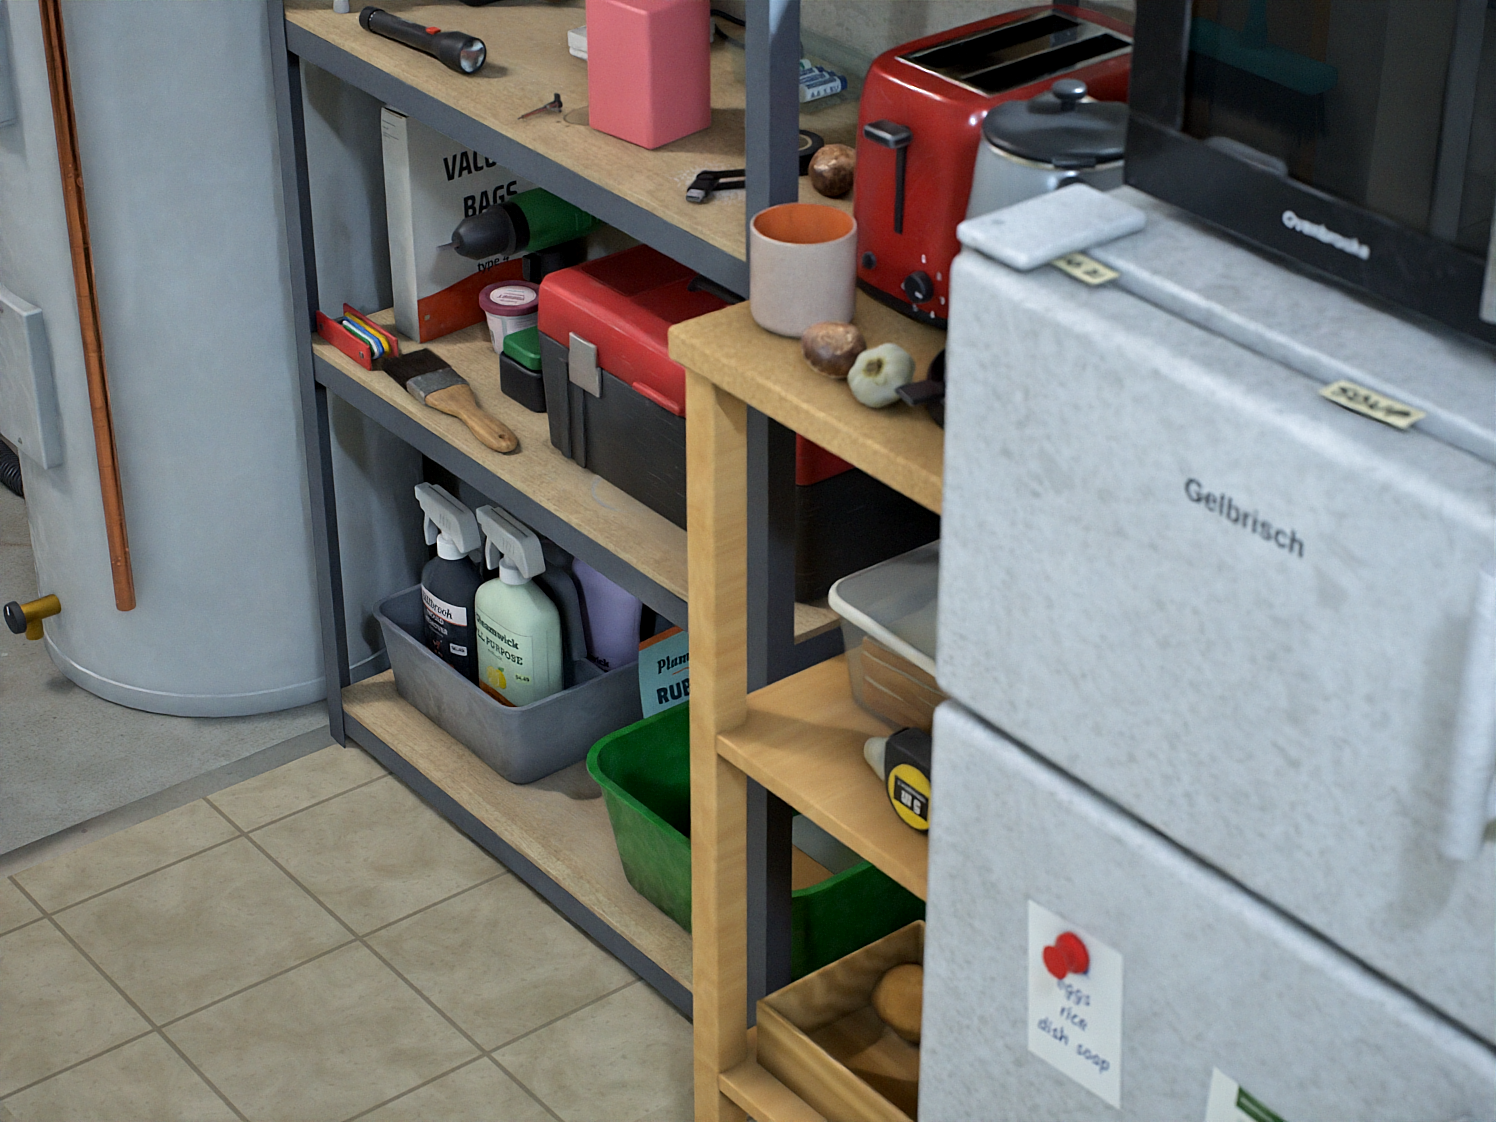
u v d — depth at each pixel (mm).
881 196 2215
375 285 3179
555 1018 2863
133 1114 2741
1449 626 1512
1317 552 1572
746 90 2272
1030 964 1906
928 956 2000
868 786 2334
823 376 2161
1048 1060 1925
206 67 2929
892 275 2234
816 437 2124
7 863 3074
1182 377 1614
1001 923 1918
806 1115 2534
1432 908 1590
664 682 3012
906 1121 2426
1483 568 1403
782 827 2617
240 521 3192
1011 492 1764
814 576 2560
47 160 2998
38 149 2997
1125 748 1756
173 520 3184
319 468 3084
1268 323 1648
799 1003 2591
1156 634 1699
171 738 3280
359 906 3016
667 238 2430
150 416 3120
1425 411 1565
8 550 3637
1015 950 1915
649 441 2671
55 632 3372
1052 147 1969
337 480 3229
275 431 3154
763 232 2231
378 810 3162
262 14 2928
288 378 3132
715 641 2351
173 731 3292
